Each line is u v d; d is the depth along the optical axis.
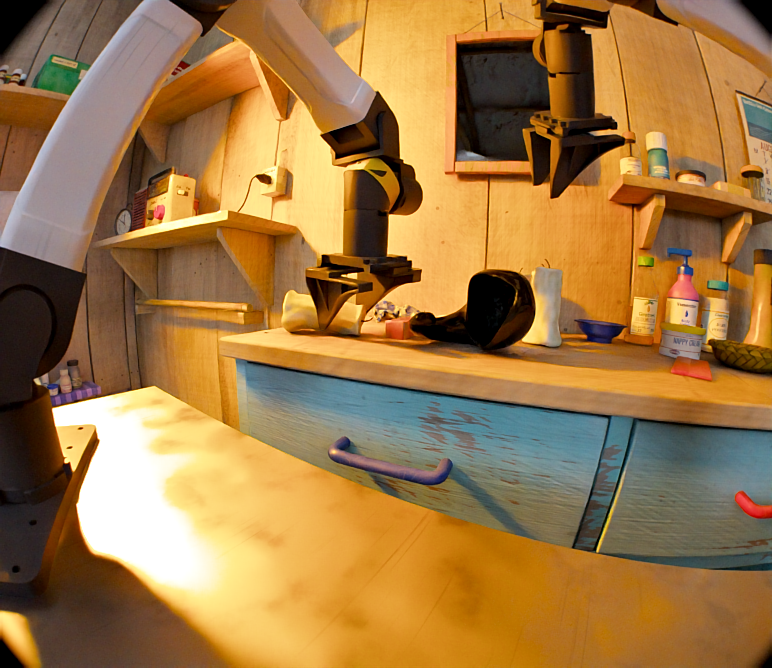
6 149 0.555
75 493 0.152
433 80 0.696
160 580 0.113
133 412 0.292
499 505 0.315
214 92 0.871
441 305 0.779
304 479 0.221
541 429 0.291
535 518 0.303
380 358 0.333
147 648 0.077
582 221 0.638
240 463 0.231
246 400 0.424
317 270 0.397
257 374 0.404
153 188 0.845
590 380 0.278
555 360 0.365
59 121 0.111
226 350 0.404
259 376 0.403
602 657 0.085
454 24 0.646
